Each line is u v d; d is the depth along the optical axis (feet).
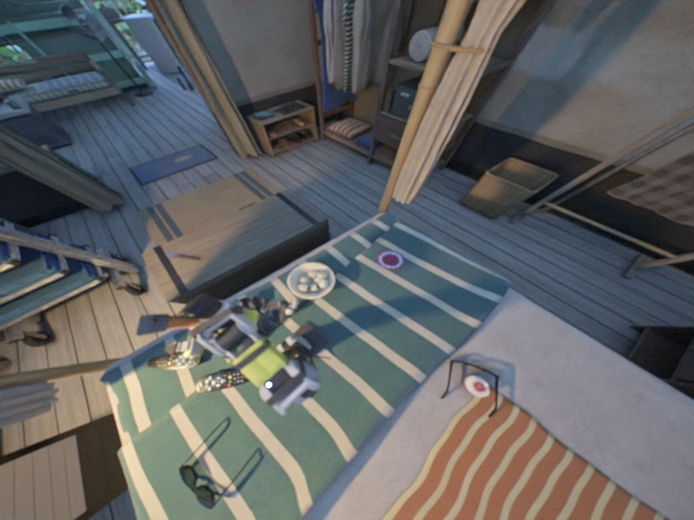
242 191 6.642
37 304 3.646
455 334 2.417
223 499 1.782
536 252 4.996
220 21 4.919
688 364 2.847
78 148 8.597
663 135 3.615
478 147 5.852
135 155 8.128
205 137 8.732
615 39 3.282
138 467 1.901
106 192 5.743
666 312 4.113
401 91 4.666
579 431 1.951
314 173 7.063
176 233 5.736
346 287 2.845
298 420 2.062
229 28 5.092
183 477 1.778
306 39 6.193
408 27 4.899
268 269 4.374
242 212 4.215
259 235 3.858
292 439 1.983
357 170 7.069
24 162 4.432
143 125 9.567
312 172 7.099
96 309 4.587
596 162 4.421
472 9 3.994
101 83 9.762
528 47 3.975
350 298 2.755
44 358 4.056
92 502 2.518
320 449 1.914
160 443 2.001
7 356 4.101
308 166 7.302
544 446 1.897
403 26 4.770
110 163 7.873
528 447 1.898
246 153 7.306
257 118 6.497
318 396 2.166
